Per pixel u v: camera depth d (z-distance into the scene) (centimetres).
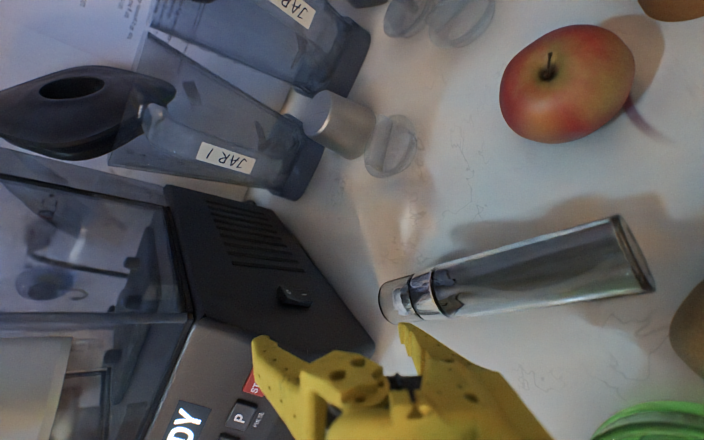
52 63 36.5
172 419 21.3
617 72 15.0
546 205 20.0
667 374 14.7
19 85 30.9
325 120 30.7
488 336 20.8
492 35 25.6
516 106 17.3
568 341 17.7
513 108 17.5
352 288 31.2
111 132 26.9
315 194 39.7
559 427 17.1
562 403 17.3
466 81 26.5
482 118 24.6
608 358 16.3
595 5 20.4
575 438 16.6
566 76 15.5
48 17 34.6
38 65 35.9
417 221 27.1
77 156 27.1
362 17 40.4
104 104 28.3
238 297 23.2
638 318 15.8
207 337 19.8
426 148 28.1
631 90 18.0
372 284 29.4
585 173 18.8
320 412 11.1
